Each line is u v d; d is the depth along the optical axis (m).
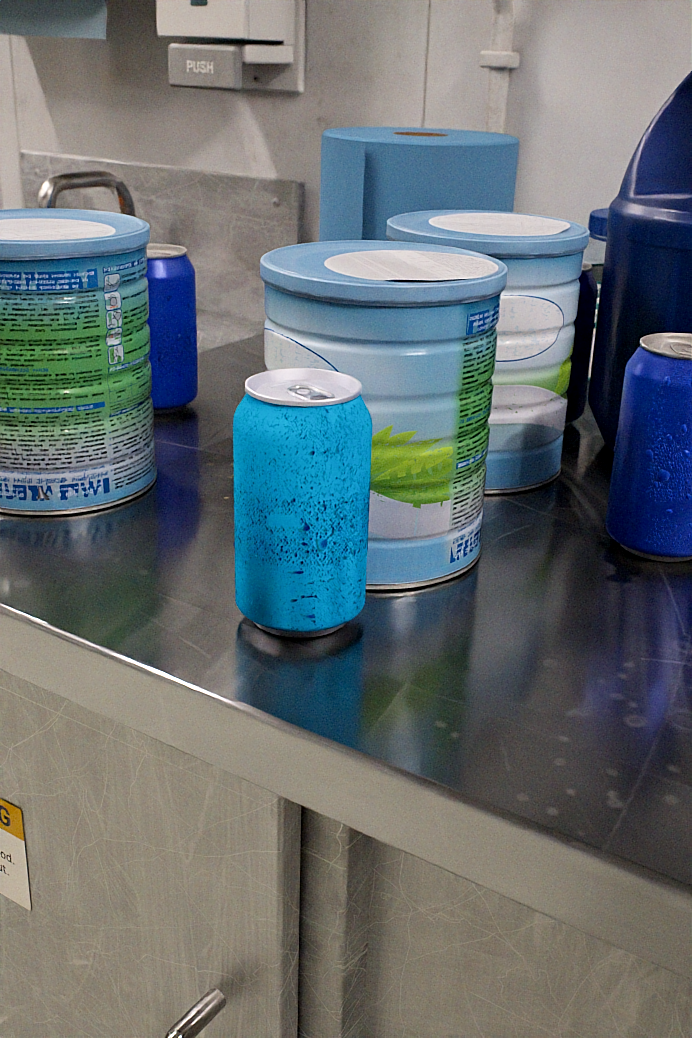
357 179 0.912
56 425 0.664
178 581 0.607
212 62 1.124
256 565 0.535
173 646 0.542
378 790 0.463
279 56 1.156
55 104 1.399
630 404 0.625
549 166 1.074
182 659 0.531
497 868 0.441
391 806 0.462
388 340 0.550
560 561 0.646
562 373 0.734
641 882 0.405
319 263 0.594
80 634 0.550
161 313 0.834
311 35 1.172
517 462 0.734
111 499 0.697
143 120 1.330
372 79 1.149
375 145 0.900
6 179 1.489
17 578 0.604
